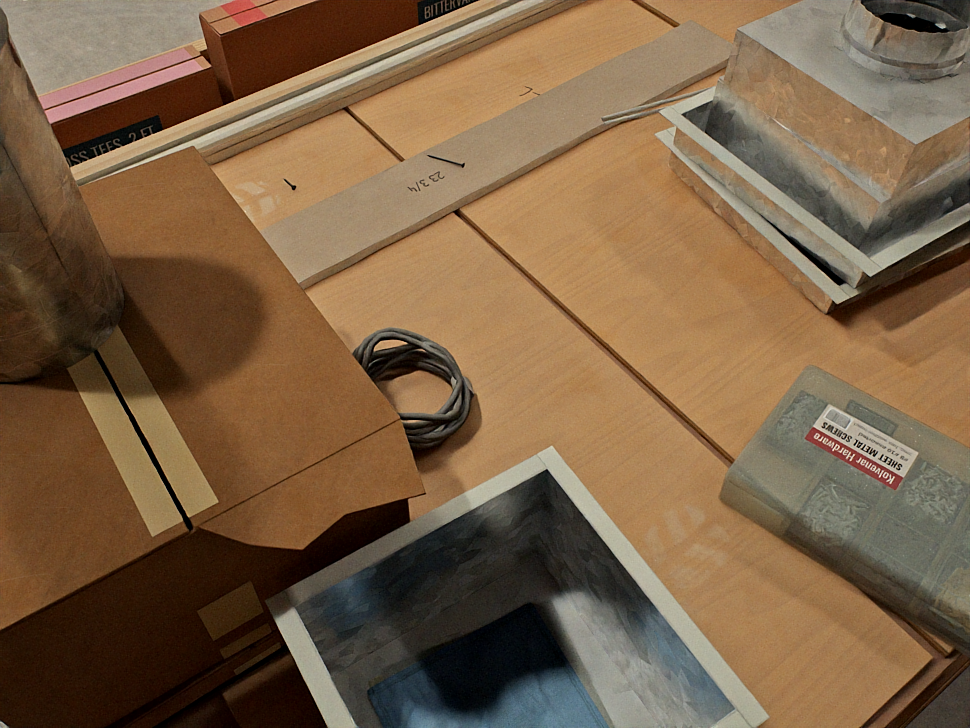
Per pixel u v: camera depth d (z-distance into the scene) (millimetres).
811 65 1144
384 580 829
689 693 787
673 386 1145
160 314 809
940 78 1127
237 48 1716
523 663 919
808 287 1230
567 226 1326
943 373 1161
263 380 764
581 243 1304
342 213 1316
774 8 1695
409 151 1431
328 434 730
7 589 647
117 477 704
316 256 1261
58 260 706
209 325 801
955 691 1212
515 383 1145
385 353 1122
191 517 683
